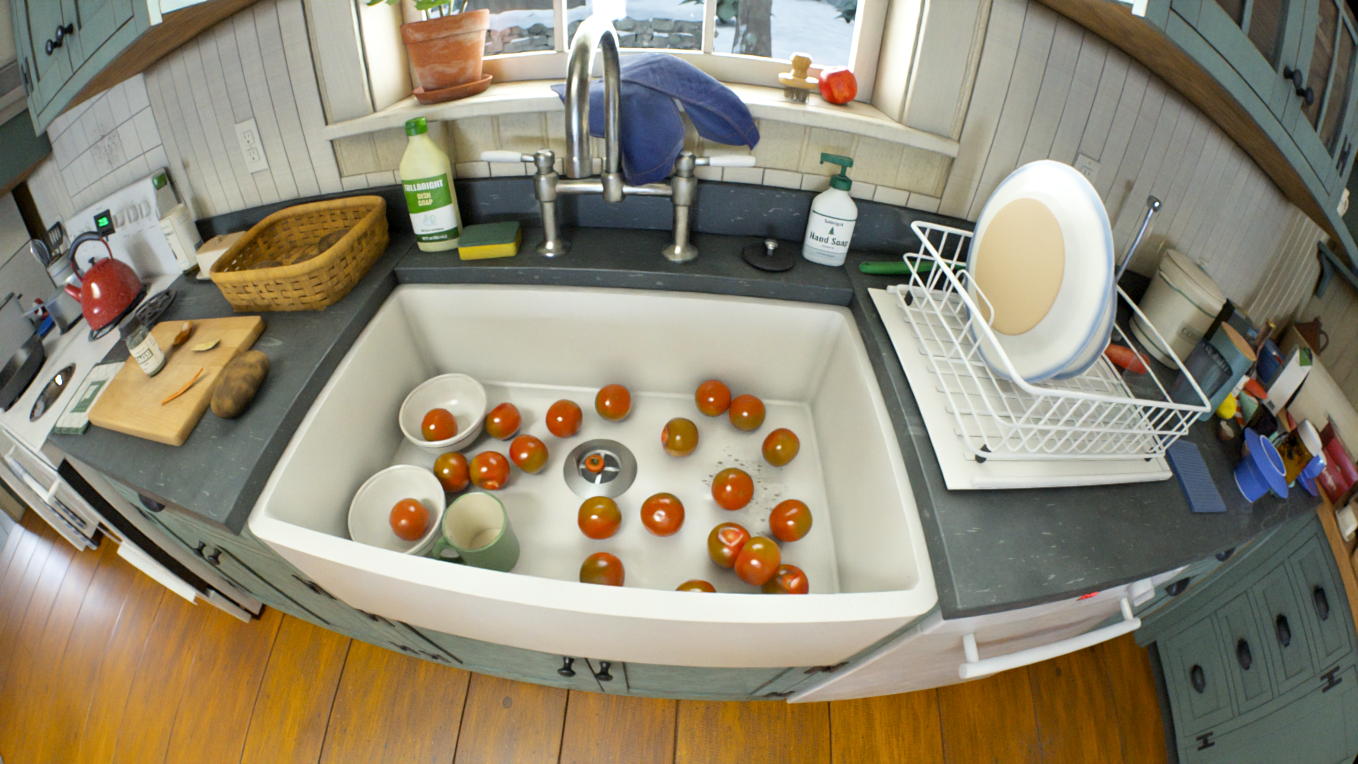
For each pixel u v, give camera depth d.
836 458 0.654
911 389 0.514
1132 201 0.565
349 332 0.586
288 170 0.684
